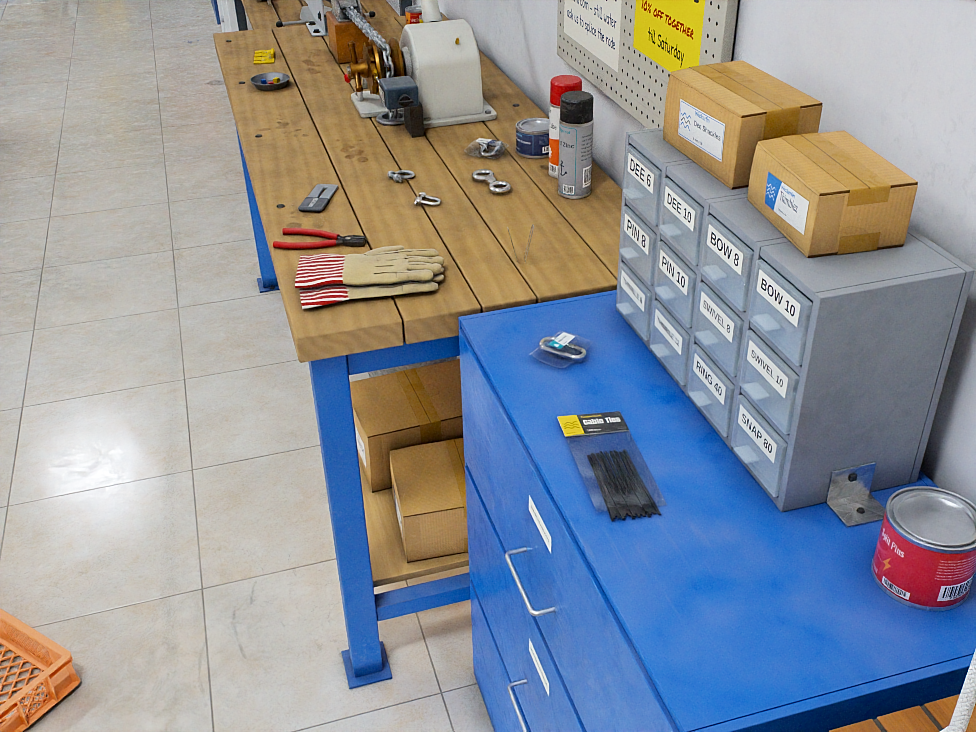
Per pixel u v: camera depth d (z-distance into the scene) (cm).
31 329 331.3
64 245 382.1
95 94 527.6
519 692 168.0
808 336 110.6
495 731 196.7
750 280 120.7
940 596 109.1
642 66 186.0
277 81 267.7
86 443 279.8
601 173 214.9
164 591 232.8
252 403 294.1
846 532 120.6
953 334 115.8
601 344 156.4
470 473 177.6
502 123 241.1
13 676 213.8
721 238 124.9
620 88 197.3
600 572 115.8
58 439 281.6
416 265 174.4
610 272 179.0
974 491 123.2
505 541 157.9
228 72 277.4
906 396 119.0
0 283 357.9
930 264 112.7
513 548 153.4
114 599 231.1
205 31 624.2
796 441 117.7
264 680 211.1
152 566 239.5
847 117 134.1
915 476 127.3
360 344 165.8
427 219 197.6
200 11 663.7
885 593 112.5
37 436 283.0
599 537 120.6
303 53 291.2
